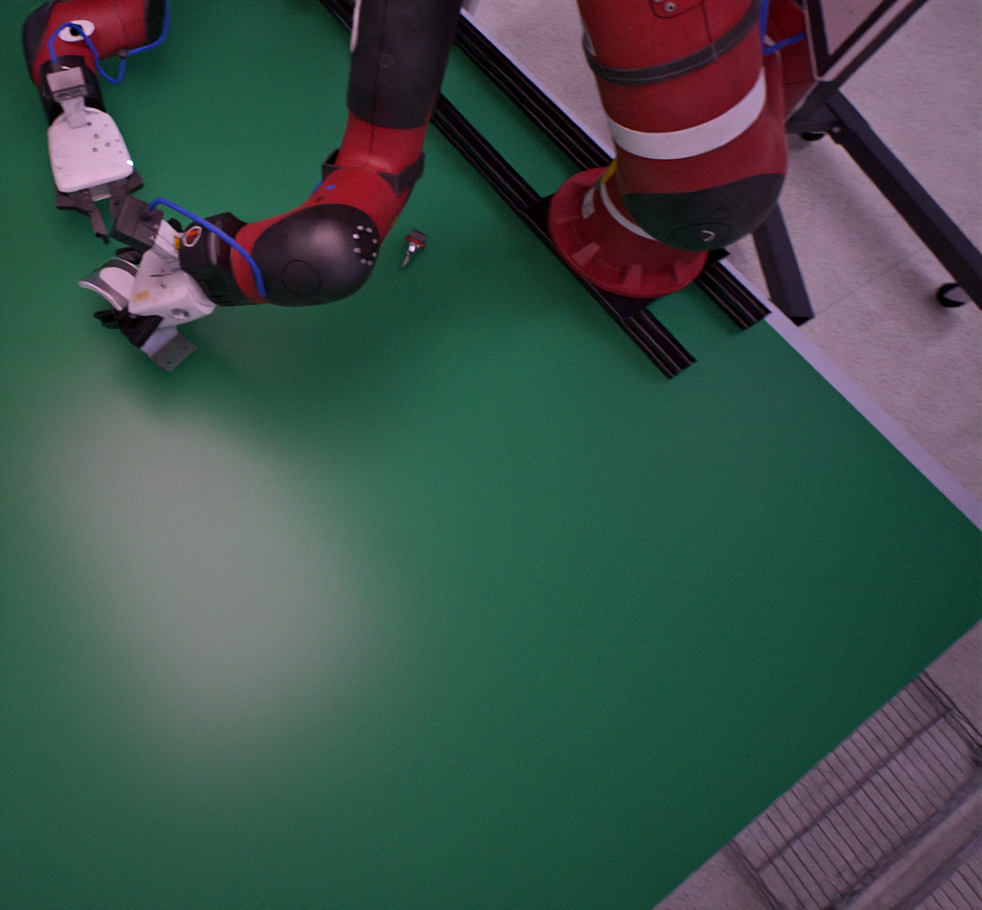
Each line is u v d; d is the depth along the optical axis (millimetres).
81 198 971
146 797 742
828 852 1449
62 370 957
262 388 944
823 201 2172
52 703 780
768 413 927
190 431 918
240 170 1106
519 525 864
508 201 1069
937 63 2430
